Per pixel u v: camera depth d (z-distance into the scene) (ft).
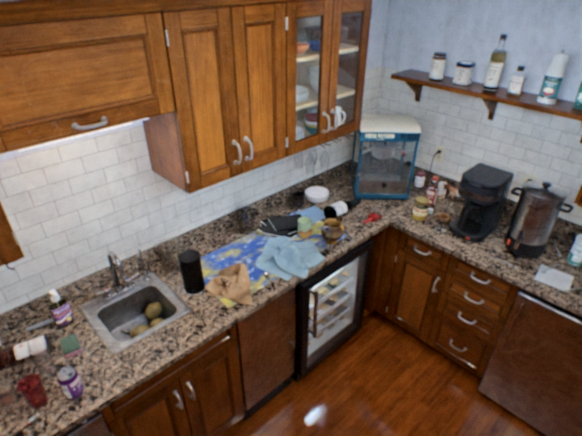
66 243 5.907
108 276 6.572
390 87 9.500
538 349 6.956
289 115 6.503
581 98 6.549
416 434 7.664
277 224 8.004
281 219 8.183
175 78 4.921
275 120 6.336
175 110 5.092
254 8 5.289
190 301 6.352
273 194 8.562
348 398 8.292
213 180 5.957
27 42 3.760
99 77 4.343
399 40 8.928
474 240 7.676
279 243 7.617
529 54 7.243
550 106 6.762
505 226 8.180
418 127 8.249
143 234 6.766
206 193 7.350
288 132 6.640
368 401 8.238
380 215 8.521
